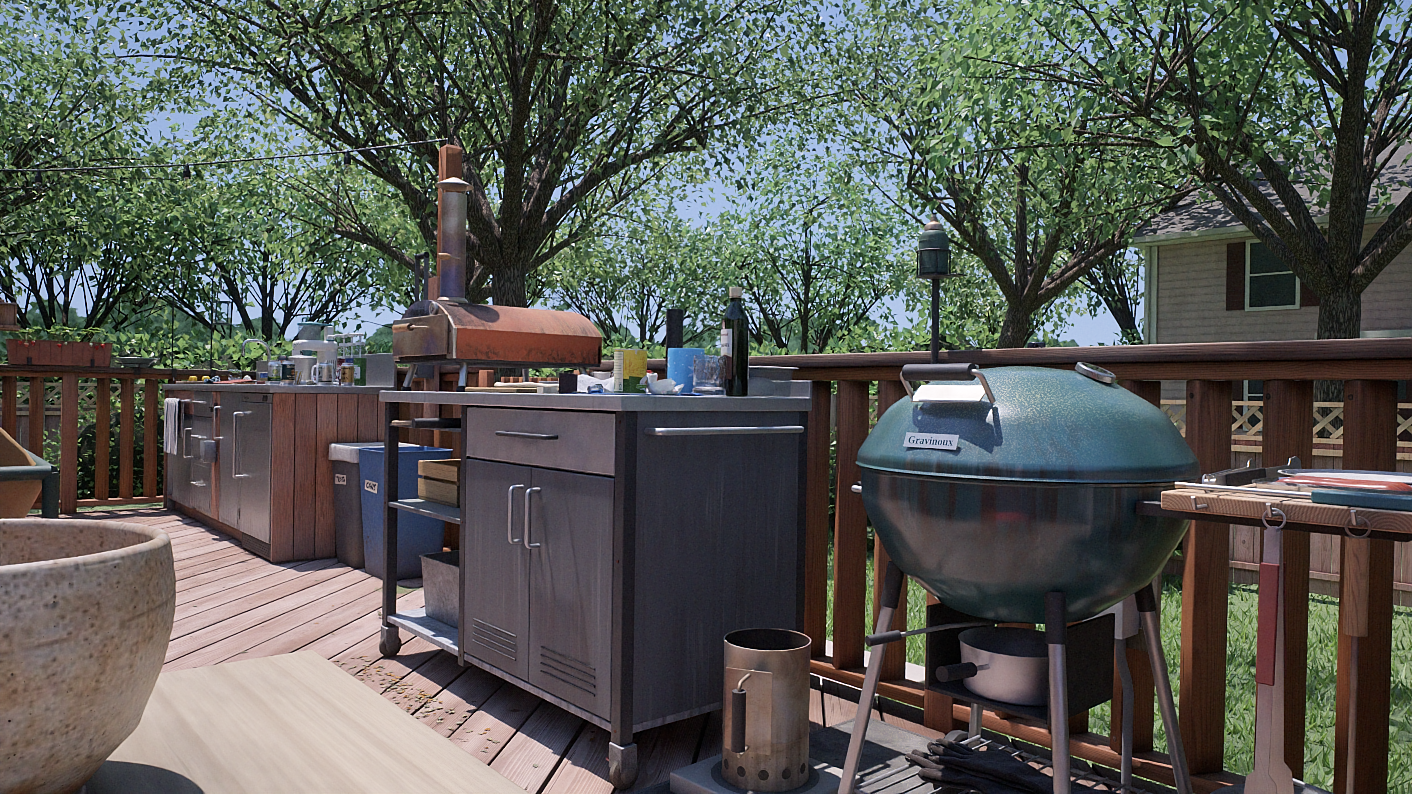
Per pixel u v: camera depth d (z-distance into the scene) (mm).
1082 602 1464
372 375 5218
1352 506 1110
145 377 6539
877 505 1583
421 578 4333
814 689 2784
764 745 1902
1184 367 1985
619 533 2052
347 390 4831
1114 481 1368
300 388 4674
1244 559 7341
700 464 2189
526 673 2347
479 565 2543
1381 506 1084
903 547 1557
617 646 2053
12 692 185
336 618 3545
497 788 239
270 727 278
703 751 2284
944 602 1612
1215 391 1970
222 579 4217
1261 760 1135
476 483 2561
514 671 2393
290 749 261
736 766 1966
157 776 241
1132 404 1475
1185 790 1624
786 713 1947
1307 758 3793
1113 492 1379
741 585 2281
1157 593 1979
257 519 4769
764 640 2127
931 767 1730
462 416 2631
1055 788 1381
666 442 2120
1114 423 1418
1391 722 4282
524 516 2362
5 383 6039
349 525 4565
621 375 2083
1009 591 1455
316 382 4910
